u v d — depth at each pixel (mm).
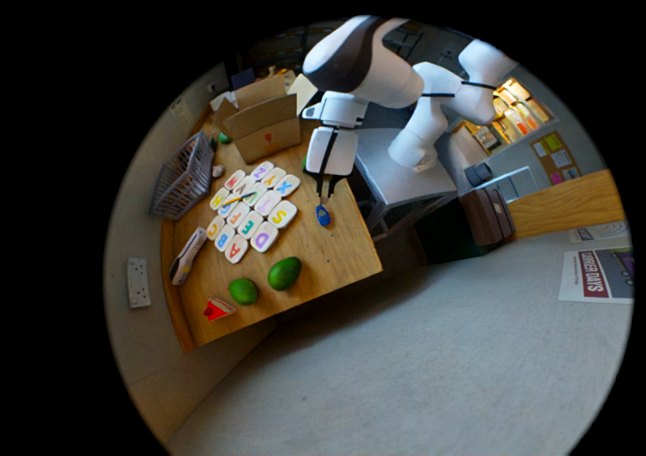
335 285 404
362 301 921
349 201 415
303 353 432
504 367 124
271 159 343
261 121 184
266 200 333
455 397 129
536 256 353
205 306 290
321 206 376
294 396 222
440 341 260
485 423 73
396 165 439
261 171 330
